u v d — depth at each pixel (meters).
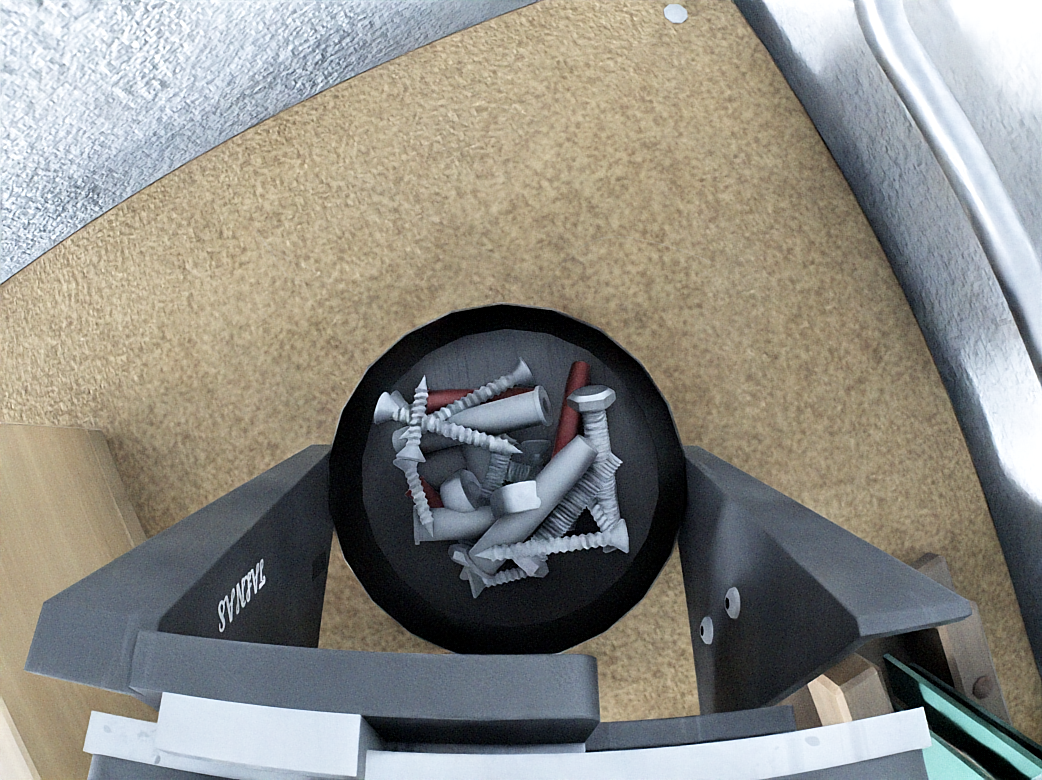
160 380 0.230
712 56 0.235
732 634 0.117
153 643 0.064
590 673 0.065
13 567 0.148
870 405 0.220
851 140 0.233
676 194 0.230
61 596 0.073
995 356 0.200
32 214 0.253
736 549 0.118
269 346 0.229
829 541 0.098
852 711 0.166
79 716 0.142
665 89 0.234
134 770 0.058
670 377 0.223
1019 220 0.079
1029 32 0.130
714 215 0.229
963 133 0.080
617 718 0.212
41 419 0.230
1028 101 0.140
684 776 0.062
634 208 0.230
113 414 0.229
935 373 0.220
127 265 0.235
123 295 0.234
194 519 0.107
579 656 0.066
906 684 0.177
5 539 0.150
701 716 0.083
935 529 0.214
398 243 0.231
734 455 0.220
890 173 0.219
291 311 0.230
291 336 0.229
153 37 0.201
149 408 0.229
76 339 0.233
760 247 0.227
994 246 0.081
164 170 0.283
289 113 0.239
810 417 0.220
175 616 0.075
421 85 0.238
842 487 0.217
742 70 0.234
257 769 0.061
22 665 0.133
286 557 0.122
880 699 0.166
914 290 0.236
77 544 0.181
